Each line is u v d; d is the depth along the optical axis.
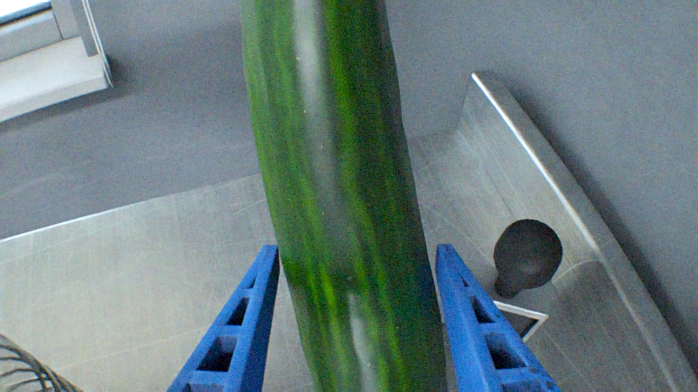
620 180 0.281
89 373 0.262
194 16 0.645
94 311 0.287
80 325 0.280
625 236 0.286
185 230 0.329
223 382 0.083
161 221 0.333
